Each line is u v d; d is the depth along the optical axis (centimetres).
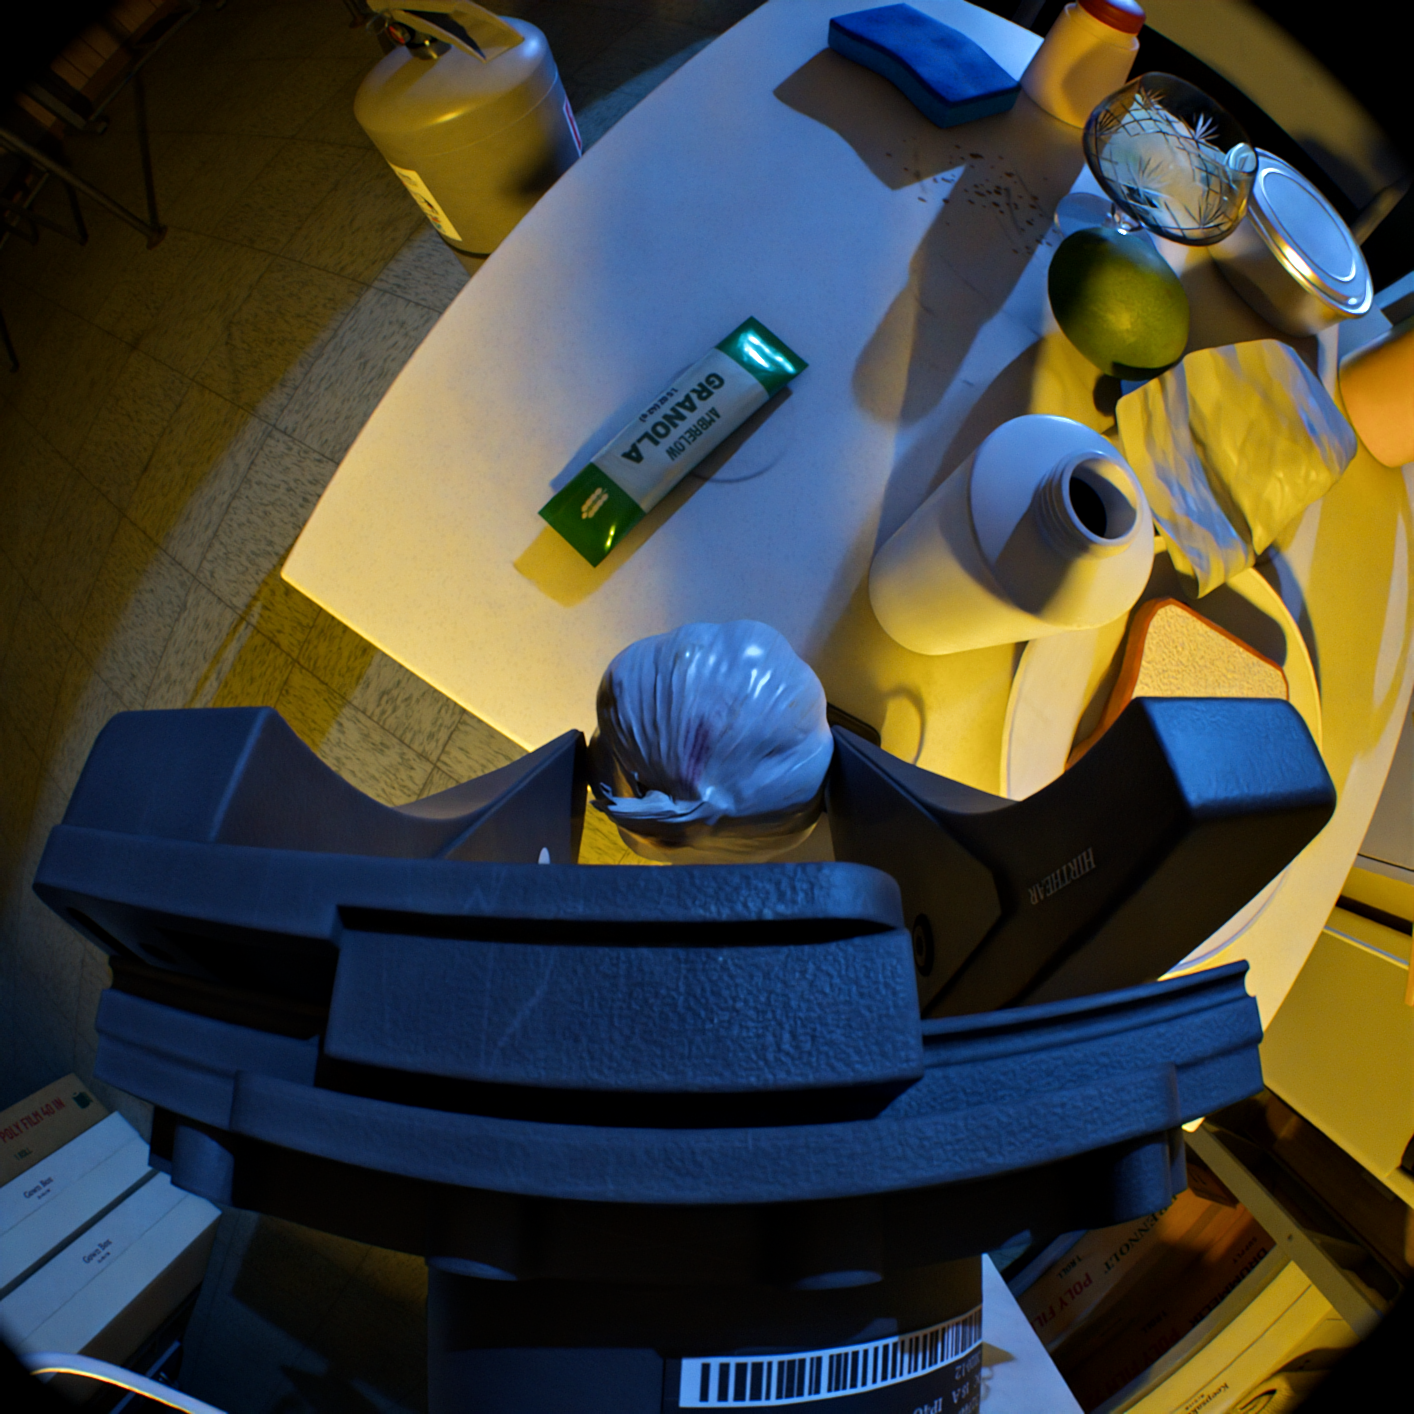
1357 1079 54.3
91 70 98.0
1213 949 26.6
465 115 44.2
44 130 101.7
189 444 109.2
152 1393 7.5
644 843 13.1
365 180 104.4
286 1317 119.3
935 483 28.8
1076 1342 75.3
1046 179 27.2
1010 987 6.5
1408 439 21.7
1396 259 59.6
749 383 27.6
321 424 106.7
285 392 107.1
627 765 13.3
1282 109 28.8
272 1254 117.4
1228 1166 69.4
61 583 113.4
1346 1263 45.0
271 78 105.2
